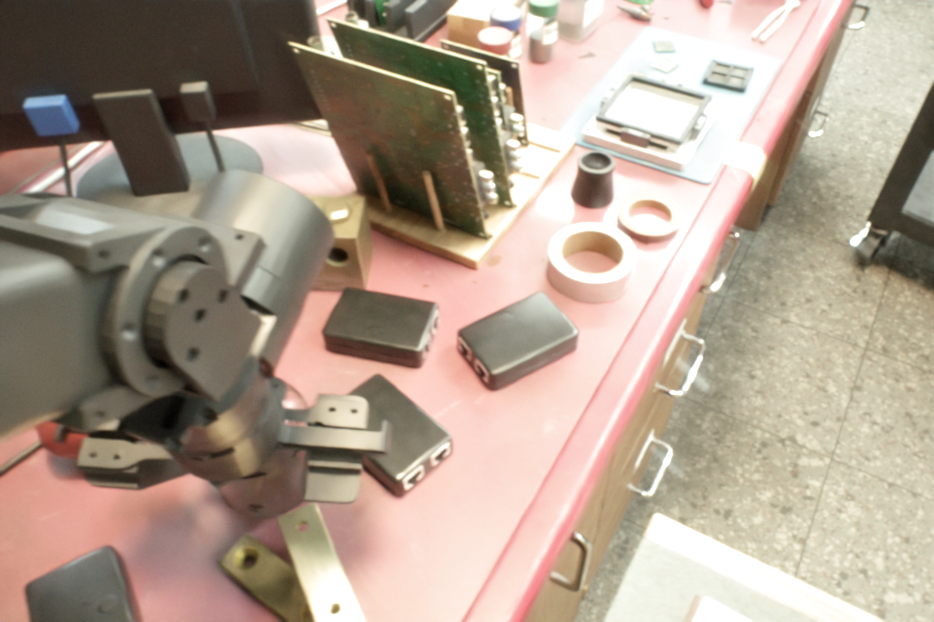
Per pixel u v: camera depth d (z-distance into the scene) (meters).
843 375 1.568
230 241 0.314
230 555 0.492
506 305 0.641
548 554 0.500
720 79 0.850
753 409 1.518
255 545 0.496
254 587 0.477
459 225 0.679
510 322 0.599
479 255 0.665
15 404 0.207
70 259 0.220
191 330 0.257
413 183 0.658
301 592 0.475
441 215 0.682
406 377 0.594
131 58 0.627
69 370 0.223
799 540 1.336
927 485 1.401
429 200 0.669
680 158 0.742
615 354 0.605
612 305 0.639
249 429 0.346
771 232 1.854
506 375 0.575
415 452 0.523
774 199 1.778
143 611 0.478
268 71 0.668
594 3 0.898
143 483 0.421
